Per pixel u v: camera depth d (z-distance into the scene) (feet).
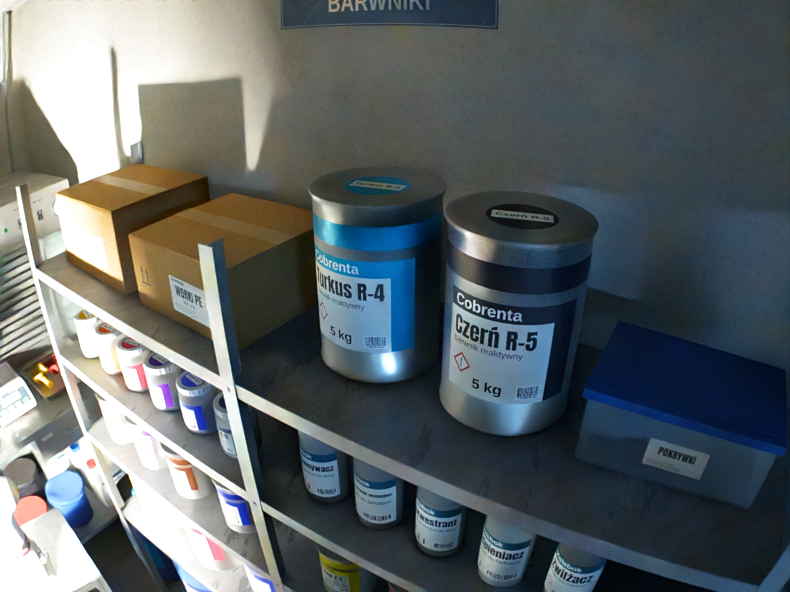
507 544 2.644
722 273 2.712
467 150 3.308
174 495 4.643
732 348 2.821
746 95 2.257
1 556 4.616
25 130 6.809
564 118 2.898
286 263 3.426
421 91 3.306
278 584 3.913
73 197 3.995
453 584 2.878
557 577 2.598
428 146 3.441
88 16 4.919
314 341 3.389
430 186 2.848
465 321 2.492
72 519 7.220
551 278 2.270
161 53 4.452
